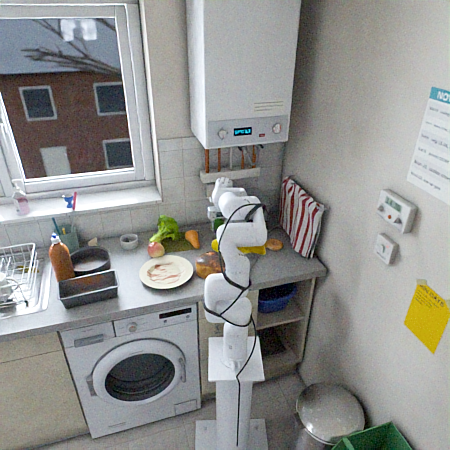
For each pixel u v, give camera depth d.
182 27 1.665
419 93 1.165
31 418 1.802
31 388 1.708
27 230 1.909
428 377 1.315
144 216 2.066
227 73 1.536
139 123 1.987
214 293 1.334
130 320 1.686
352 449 1.417
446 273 1.172
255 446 2.005
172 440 2.043
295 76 1.874
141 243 2.018
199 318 1.803
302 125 1.883
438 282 1.208
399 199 1.285
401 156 1.277
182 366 1.828
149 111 1.955
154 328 1.756
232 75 1.546
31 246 1.958
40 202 1.994
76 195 1.909
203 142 1.688
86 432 2.069
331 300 1.874
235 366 1.531
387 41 1.258
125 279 1.764
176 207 2.097
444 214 1.145
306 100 1.810
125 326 1.695
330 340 1.946
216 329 1.876
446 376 1.236
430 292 1.245
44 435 1.889
